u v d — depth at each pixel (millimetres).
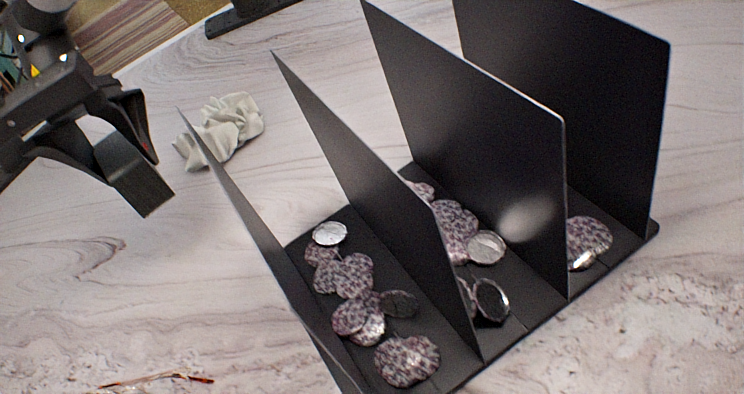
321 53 818
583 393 398
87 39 3227
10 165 860
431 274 396
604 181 458
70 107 442
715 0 639
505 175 401
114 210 717
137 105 540
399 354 439
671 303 420
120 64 2807
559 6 375
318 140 504
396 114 672
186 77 896
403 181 295
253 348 511
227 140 703
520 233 446
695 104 542
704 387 370
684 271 434
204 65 904
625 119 385
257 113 759
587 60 383
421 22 791
